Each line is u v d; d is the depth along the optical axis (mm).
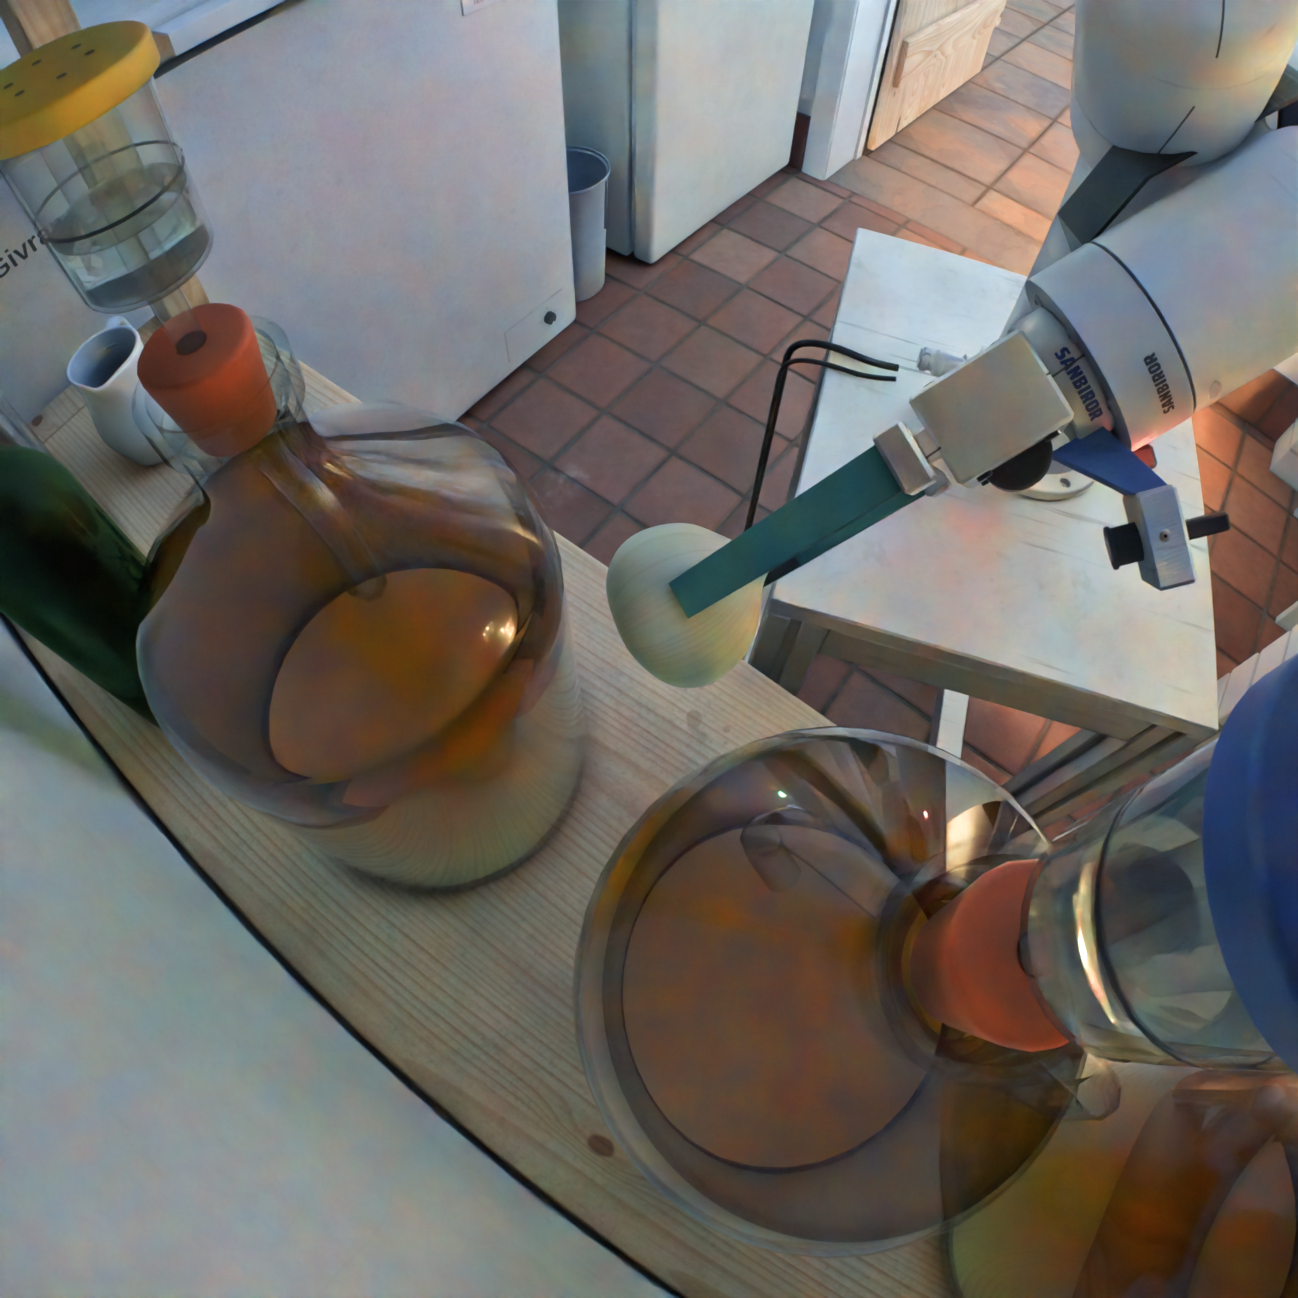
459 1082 385
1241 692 1015
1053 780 593
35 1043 158
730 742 472
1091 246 237
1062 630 463
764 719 478
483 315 1203
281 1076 273
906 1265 342
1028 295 273
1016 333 237
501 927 422
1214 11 156
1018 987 116
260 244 786
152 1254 125
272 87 667
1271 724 53
